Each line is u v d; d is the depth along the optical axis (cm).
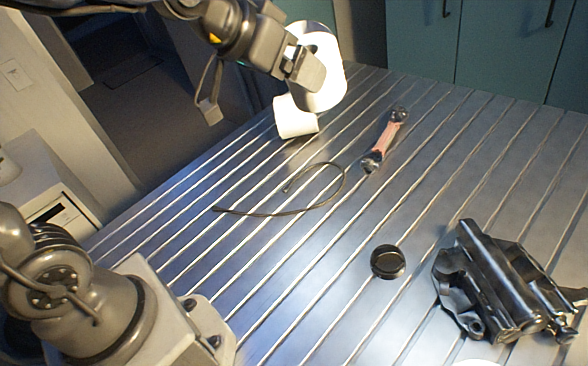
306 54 40.3
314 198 80.0
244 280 68.4
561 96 103.1
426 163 79.7
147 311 44.4
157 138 308.2
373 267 62.3
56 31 407.5
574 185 66.4
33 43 145.6
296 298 63.0
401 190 75.6
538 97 108.1
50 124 160.8
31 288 33.0
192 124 311.6
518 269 51.7
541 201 66.7
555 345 48.6
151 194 95.9
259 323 61.8
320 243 70.5
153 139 308.6
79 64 435.8
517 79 109.7
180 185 95.7
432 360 50.8
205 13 34.4
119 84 427.6
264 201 84.0
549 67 101.0
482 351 50.1
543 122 80.4
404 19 127.1
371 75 115.9
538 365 47.4
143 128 328.7
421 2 118.5
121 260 80.5
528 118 83.1
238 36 36.9
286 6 134.6
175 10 32.4
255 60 37.3
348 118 99.9
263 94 245.1
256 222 78.9
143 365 41.7
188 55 282.4
